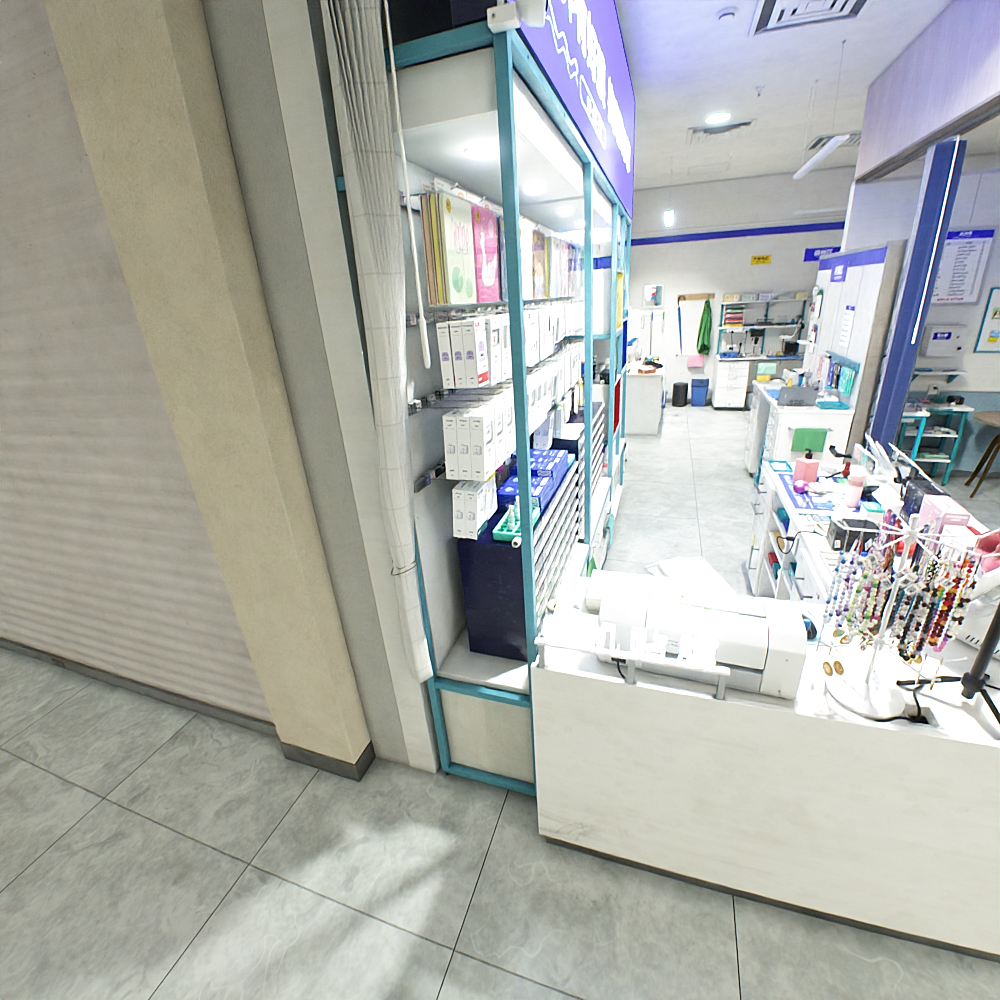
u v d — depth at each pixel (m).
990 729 1.036
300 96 1.062
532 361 1.770
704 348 7.337
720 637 1.170
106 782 1.945
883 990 1.196
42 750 2.111
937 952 1.256
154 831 1.742
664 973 1.279
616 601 1.287
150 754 2.070
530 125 1.187
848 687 1.164
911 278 2.849
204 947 1.394
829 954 1.281
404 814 1.763
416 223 1.361
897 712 1.088
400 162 1.259
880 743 1.055
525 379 1.177
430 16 1.463
